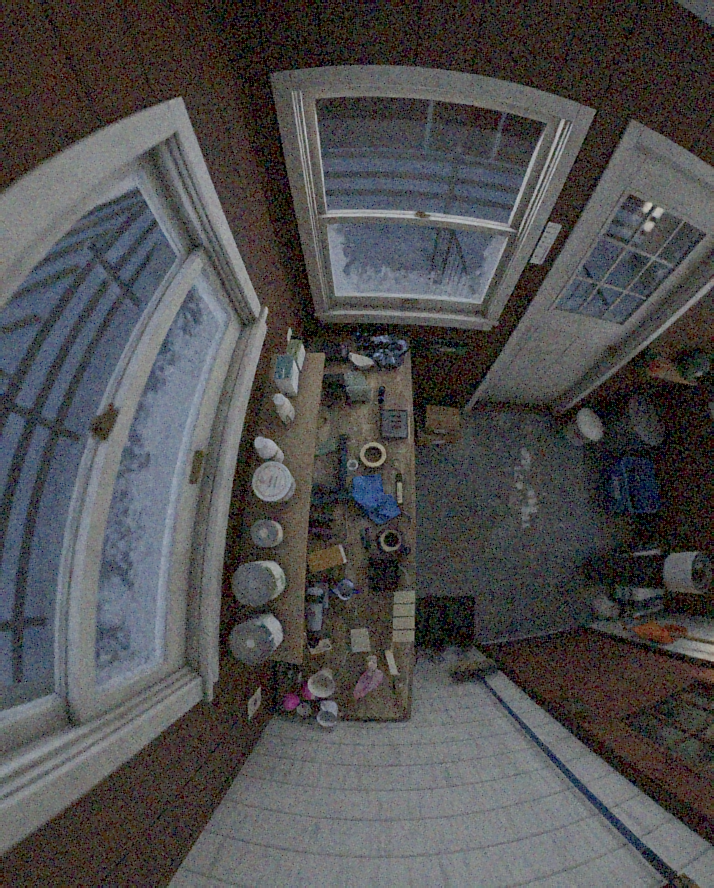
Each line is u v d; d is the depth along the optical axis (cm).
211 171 42.0
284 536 74.4
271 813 35.5
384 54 35.6
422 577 183.9
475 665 120.1
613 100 33.0
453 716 83.8
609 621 157.2
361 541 109.5
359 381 134.8
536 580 179.5
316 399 89.8
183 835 20.8
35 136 9.7
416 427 213.0
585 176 57.4
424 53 34.6
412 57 35.9
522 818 30.8
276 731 71.5
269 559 71.9
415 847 27.6
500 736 66.4
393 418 128.7
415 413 215.0
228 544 66.8
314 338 146.8
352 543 109.3
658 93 25.4
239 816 32.5
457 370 177.9
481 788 44.0
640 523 186.6
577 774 39.5
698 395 133.6
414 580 103.7
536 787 39.6
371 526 111.7
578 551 185.6
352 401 131.1
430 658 147.6
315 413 88.0
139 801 17.8
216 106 34.7
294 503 77.8
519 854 21.2
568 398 206.0
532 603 173.3
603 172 53.6
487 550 189.6
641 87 26.3
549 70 32.0
